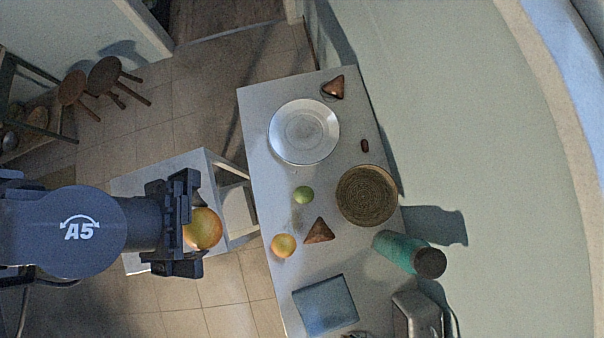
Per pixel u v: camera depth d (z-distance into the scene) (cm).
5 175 9.9
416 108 40.9
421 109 39.2
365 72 62.8
